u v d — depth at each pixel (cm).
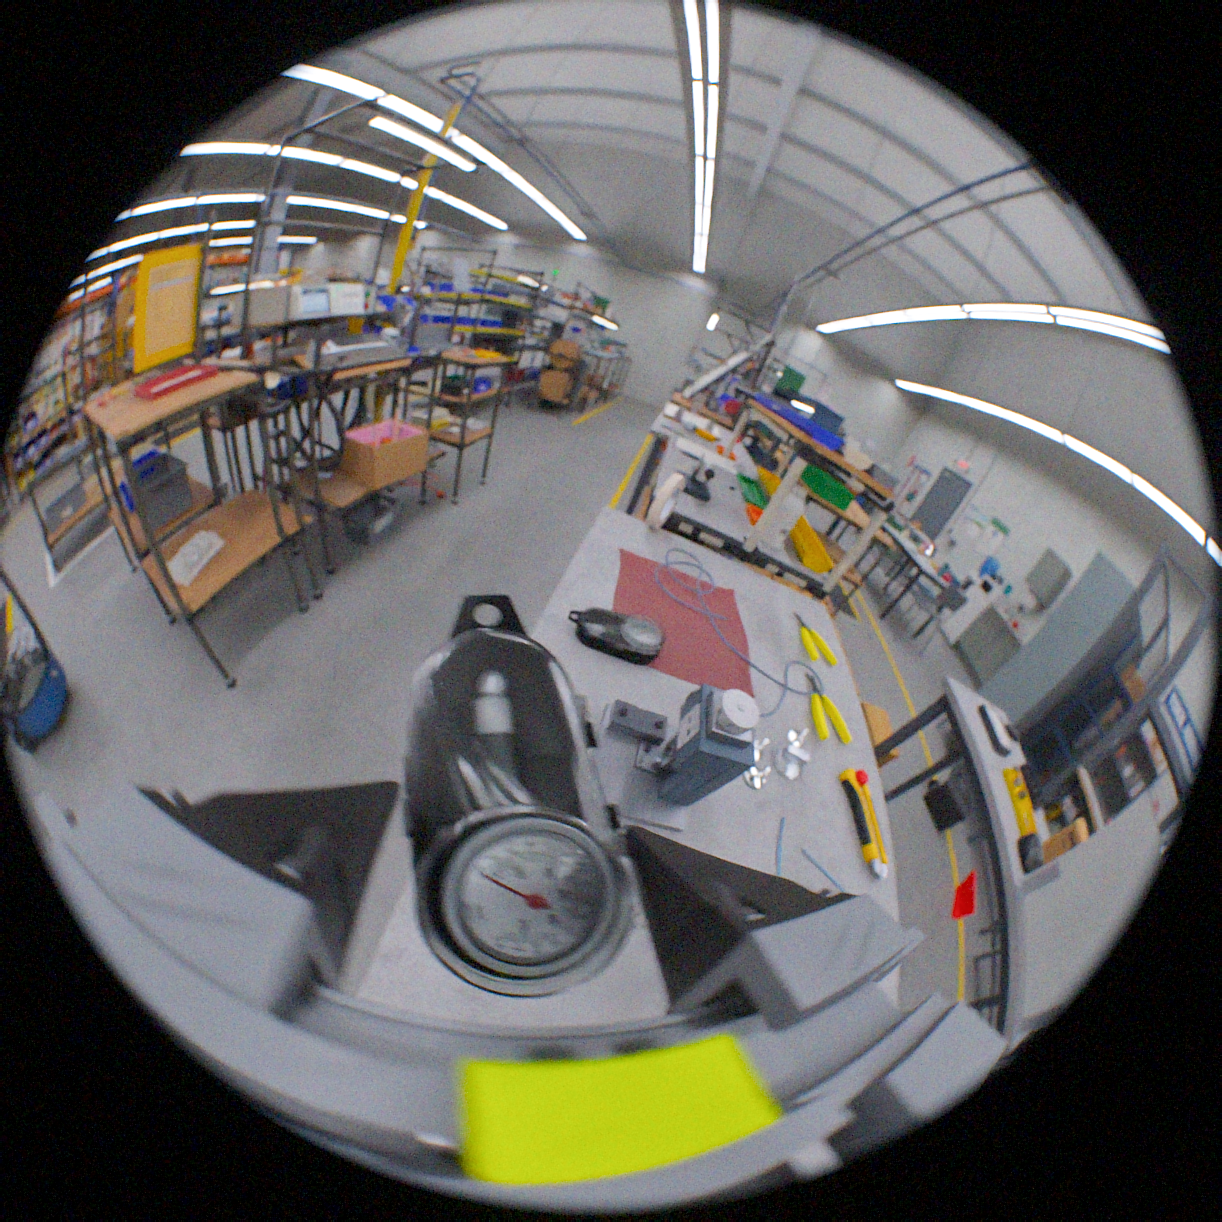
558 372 391.9
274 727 84.2
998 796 46.6
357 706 103.7
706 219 270.9
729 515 91.1
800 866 30.2
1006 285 168.6
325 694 101.2
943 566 257.7
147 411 30.9
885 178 154.9
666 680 45.9
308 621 117.5
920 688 238.7
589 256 531.4
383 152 49.0
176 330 37.6
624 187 426.5
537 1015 15.0
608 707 38.4
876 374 550.8
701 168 161.4
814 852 31.9
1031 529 267.1
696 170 166.5
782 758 40.5
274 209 131.6
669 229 481.3
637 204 452.1
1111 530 121.2
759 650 57.1
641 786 32.5
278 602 116.5
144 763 45.0
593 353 420.1
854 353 546.5
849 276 440.0
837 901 5.5
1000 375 311.6
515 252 554.1
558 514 237.9
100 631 52.6
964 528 411.5
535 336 434.8
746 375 334.6
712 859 8.4
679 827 30.2
